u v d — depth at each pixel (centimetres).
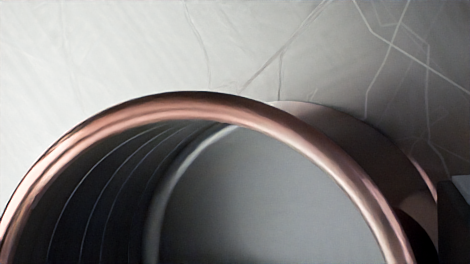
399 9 16.2
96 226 15.4
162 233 17.3
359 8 16.3
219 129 16.9
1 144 18.1
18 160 18.0
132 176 15.7
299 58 16.6
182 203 17.2
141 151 15.0
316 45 16.5
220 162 17.0
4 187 18.1
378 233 12.0
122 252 16.5
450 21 16.0
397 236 11.9
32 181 13.0
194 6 17.0
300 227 16.7
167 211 17.3
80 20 17.5
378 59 16.3
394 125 16.3
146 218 17.2
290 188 16.7
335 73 16.5
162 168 16.8
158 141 15.2
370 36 16.3
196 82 17.1
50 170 13.0
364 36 16.3
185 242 17.2
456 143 16.1
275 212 16.8
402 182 14.6
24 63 17.8
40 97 17.8
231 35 16.9
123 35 17.4
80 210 14.6
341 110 16.5
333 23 16.5
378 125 16.4
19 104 17.9
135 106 12.6
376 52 16.3
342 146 13.6
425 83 16.1
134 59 17.3
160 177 17.0
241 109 12.3
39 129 17.9
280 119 12.2
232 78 16.9
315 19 16.5
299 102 16.2
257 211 16.9
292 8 16.6
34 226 13.5
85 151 12.9
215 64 17.0
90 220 15.1
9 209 13.1
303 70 16.6
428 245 14.4
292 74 16.7
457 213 13.4
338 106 16.5
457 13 16.0
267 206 16.8
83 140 12.8
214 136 17.0
